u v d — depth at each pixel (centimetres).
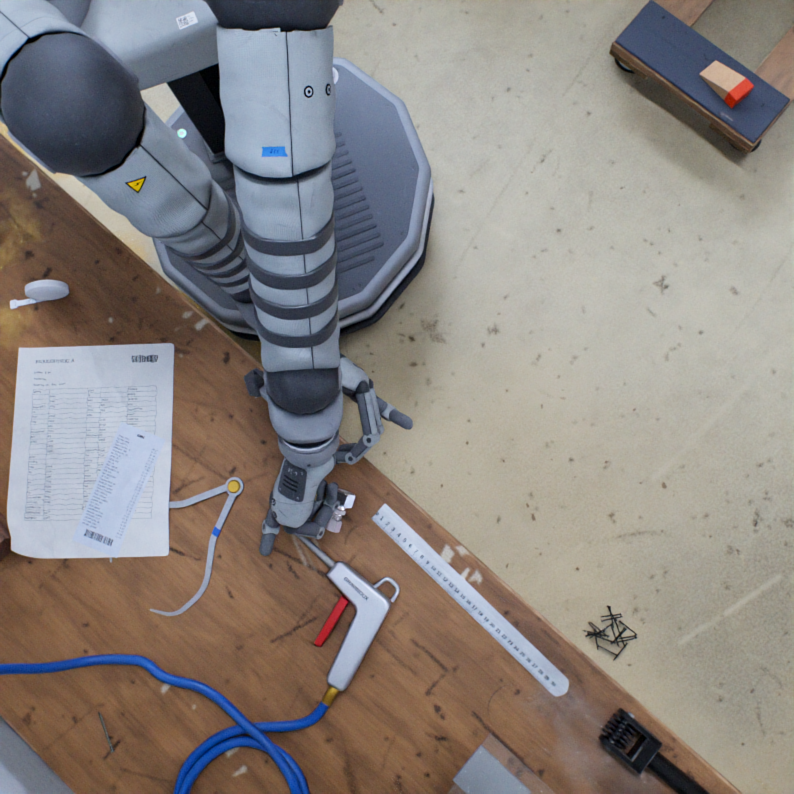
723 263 193.1
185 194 71.0
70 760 102.7
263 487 106.4
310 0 55.4
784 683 177.7
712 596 181.5
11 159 116.3
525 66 204.4
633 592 182.8
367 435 98.1
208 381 109.2
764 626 179.8
